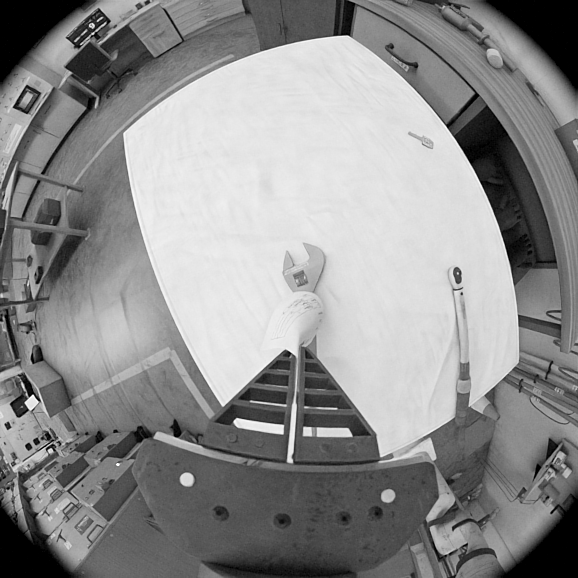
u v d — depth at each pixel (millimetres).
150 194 275
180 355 1215
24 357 1787
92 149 1153
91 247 1229
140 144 268
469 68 120
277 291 271
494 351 244
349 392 275
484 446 1072
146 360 1254
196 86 246
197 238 274
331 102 233
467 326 231
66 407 1445
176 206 272
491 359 246
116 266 1210
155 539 409
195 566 392
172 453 56
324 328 270
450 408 262
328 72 223
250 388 101
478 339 247
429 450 401
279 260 266
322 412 87
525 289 604
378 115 228
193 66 982
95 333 1305
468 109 224
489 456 1036
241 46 922
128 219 1165
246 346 282
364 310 262
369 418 277
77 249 1255
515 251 434
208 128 255
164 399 1277
